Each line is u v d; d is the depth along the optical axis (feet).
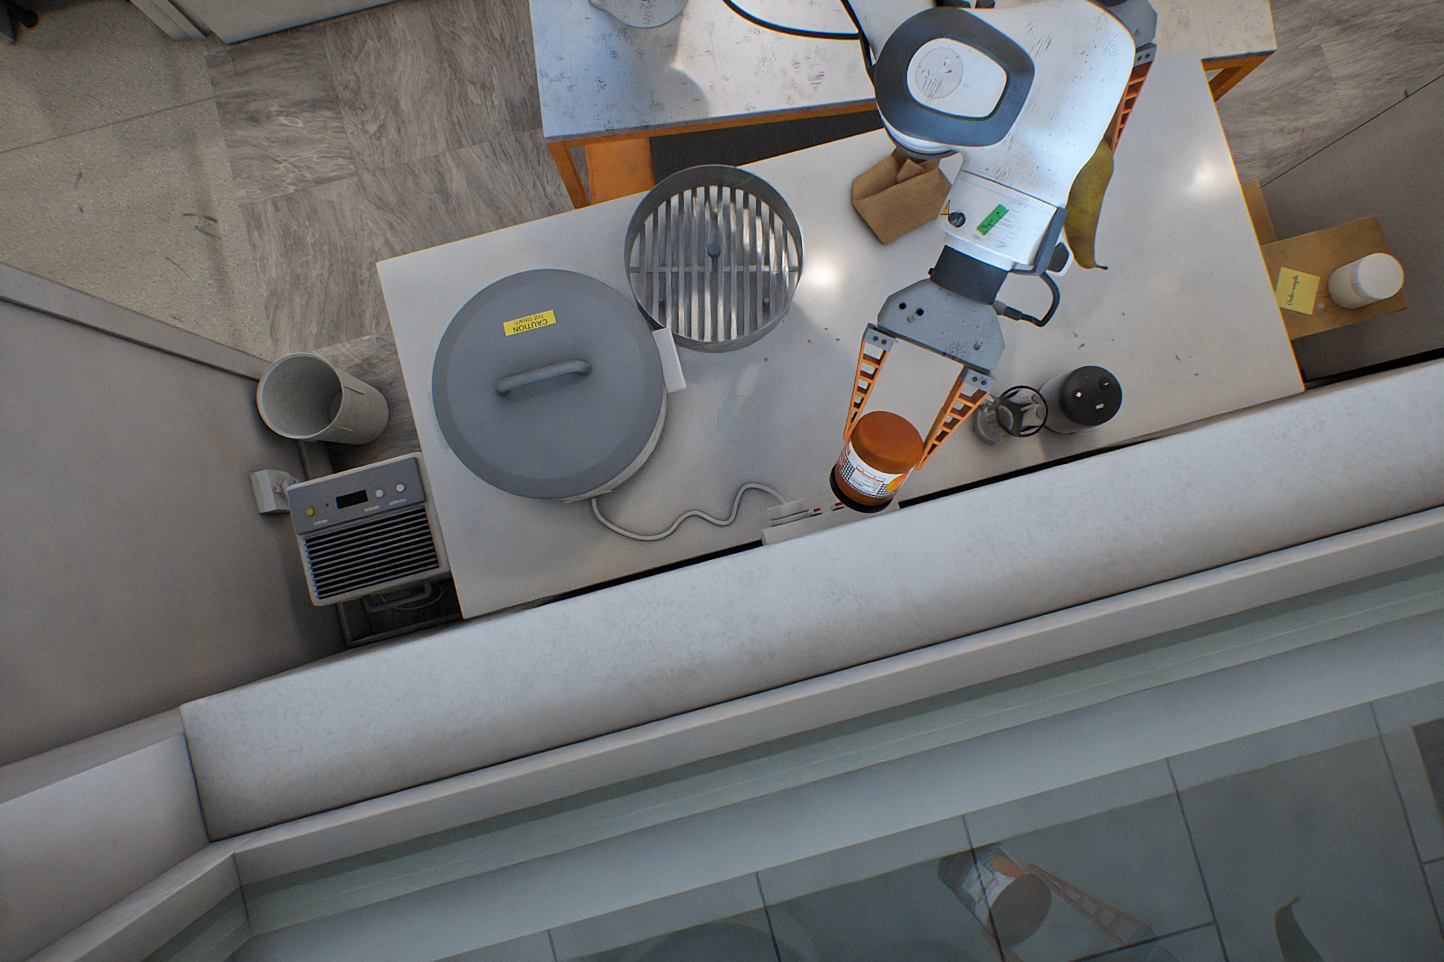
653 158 5.516
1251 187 5.738
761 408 3.562
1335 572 2.129
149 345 4.600
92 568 3.775
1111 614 2.123
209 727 2.272
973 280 2.053
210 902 1.965
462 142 6.607
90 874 1.858
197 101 6.630
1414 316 5.183
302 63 6.650
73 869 1.819
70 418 3.886
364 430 6.125
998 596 2.292
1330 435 2.320
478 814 2.093
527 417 2.955
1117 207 3.617
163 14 6.343
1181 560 2.298
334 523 4.713
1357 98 6.624
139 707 3.834
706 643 2.285
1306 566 2.131
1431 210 4.891
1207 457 2.316
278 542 5.439
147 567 4.137
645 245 3.534
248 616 4.883
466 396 2.971
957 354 2.162
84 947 1.626
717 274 3.599
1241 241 3.606
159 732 2.563
